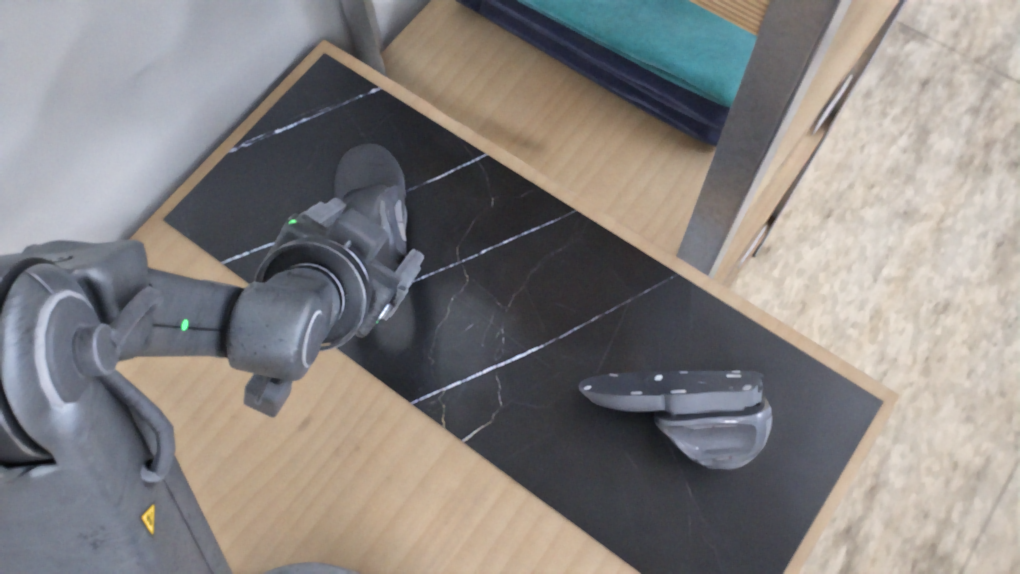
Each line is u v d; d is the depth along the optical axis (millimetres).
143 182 718
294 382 670
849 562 1426
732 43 771
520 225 713
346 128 757
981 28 1833
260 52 751
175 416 663
